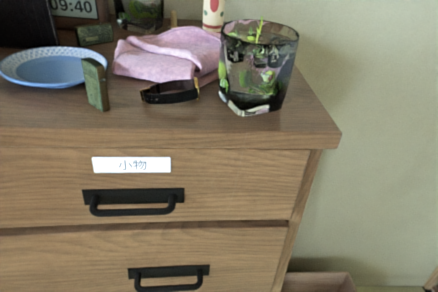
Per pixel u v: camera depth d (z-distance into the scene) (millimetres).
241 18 725
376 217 1146
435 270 1340
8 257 468
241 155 404
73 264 490
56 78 429
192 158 400
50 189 407
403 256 1284
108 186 413
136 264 505
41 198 414
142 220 453
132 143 375
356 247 1234
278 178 431
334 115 892
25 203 416
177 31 568
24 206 419
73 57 477
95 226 467
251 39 395
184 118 392
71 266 493
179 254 502
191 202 442
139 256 495
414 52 809
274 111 422
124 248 482
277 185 438
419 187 1078
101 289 531
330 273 1176
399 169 1026
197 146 385
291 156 412
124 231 464
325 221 1139
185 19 706
